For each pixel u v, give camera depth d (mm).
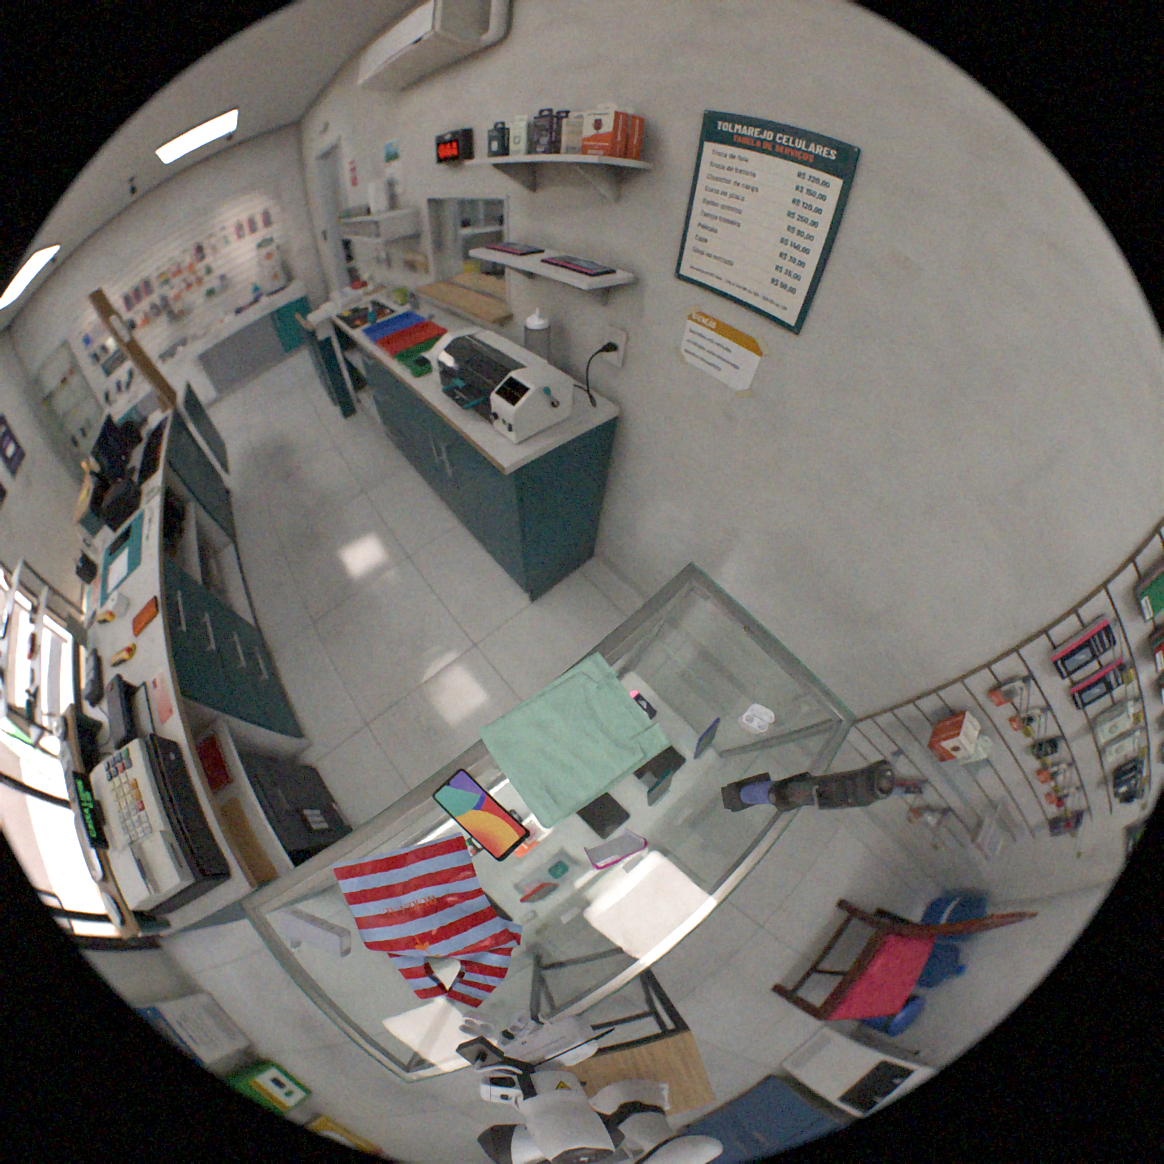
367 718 1424
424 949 340
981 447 425
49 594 942
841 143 257
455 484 1567
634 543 1589
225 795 687
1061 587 337
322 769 1275
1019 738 477
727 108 333
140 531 822
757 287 614
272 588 1702
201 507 1426
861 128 203
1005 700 503
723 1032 662
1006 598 480
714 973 880
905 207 274
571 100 486
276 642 1550
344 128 1011
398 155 995
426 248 1374
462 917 399
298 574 1760
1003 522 439
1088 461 209
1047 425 274
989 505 457
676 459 1136
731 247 588
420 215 1229
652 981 630
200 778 501
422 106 692
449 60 433
